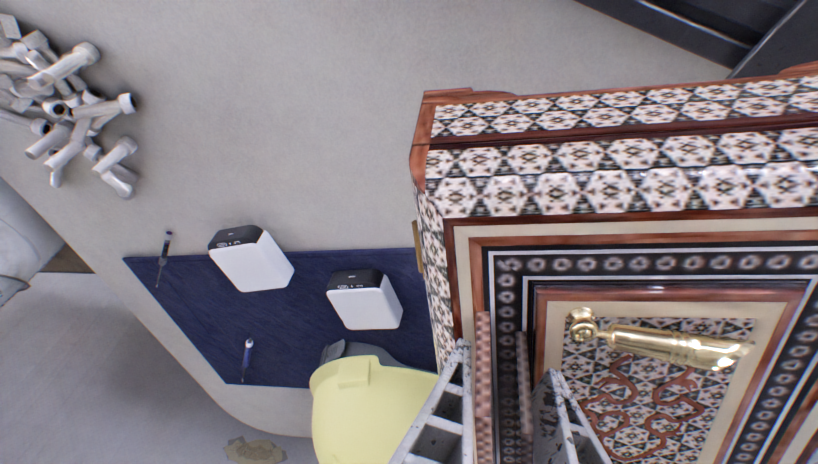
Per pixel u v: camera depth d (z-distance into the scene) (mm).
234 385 903
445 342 180
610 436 190
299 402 893
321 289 658
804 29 316
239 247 590
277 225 602
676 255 140
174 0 441
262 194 573
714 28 335
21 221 723
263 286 631
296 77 464
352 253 598
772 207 128
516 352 161
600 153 139
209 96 499
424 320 656
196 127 529
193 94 502
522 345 162
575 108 158
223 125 519
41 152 533
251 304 714
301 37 437
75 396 1191
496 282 154
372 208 550
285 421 957
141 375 1239
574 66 403
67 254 868
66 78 508
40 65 488
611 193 134
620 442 191
